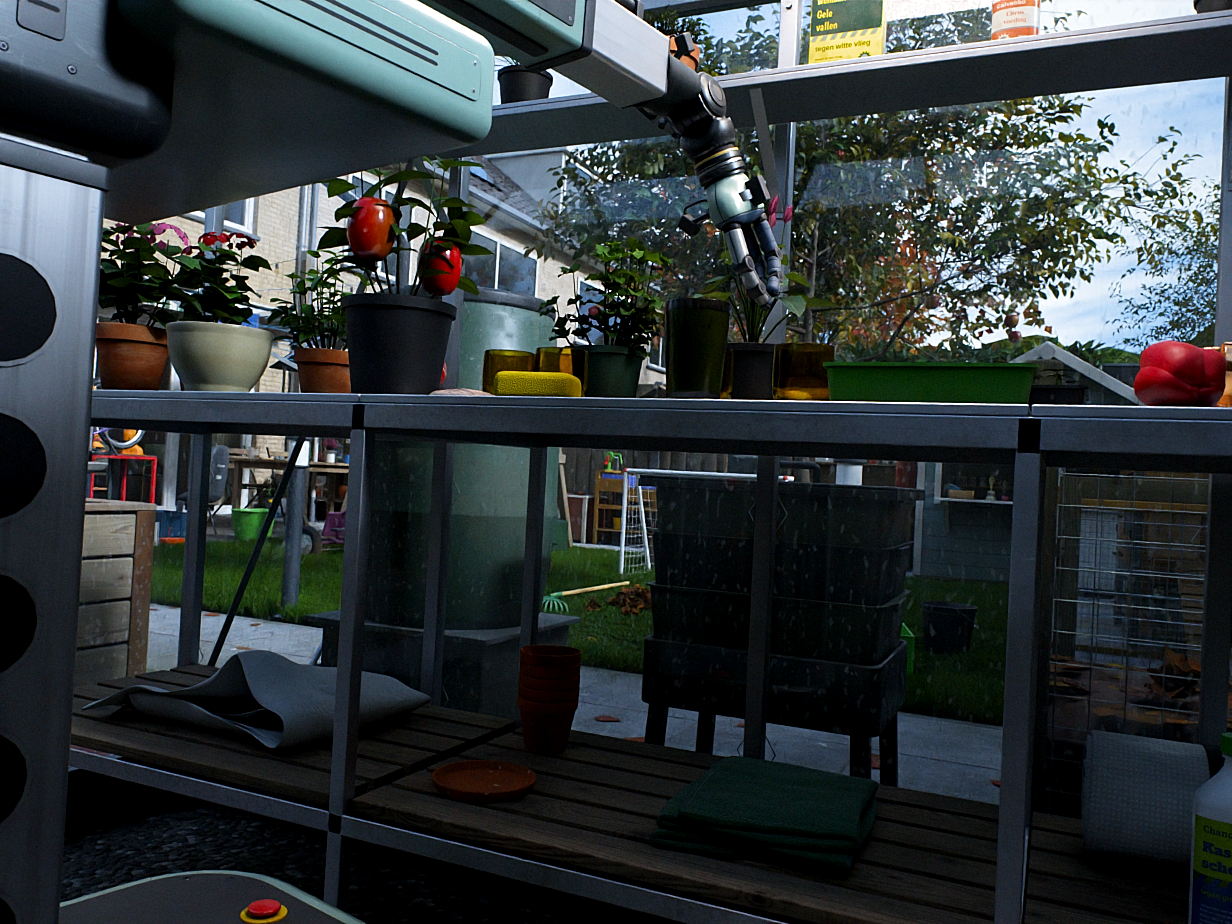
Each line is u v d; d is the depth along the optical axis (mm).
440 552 1877
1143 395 978
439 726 1686
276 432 2029
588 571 7123
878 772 2598
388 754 1507
